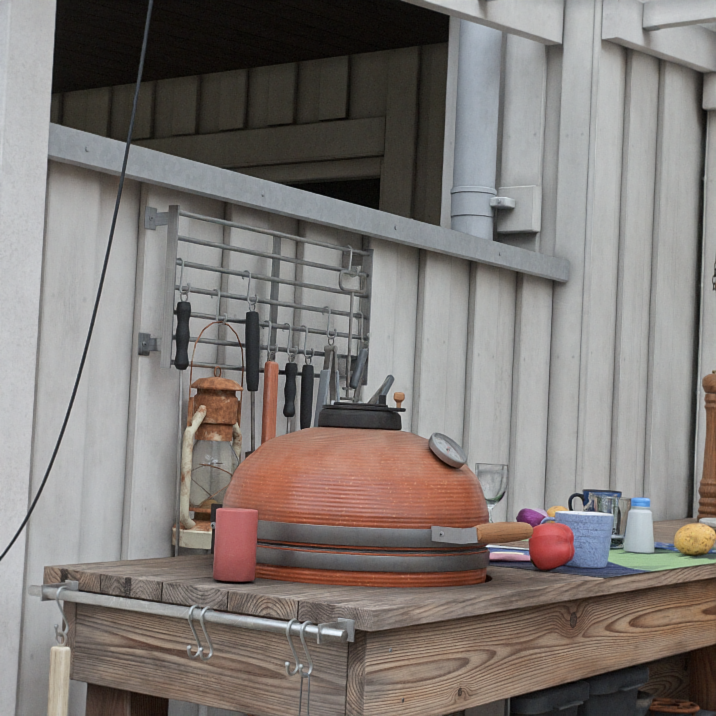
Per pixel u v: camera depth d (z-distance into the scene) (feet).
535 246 12.964
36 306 7.422
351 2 14.716
